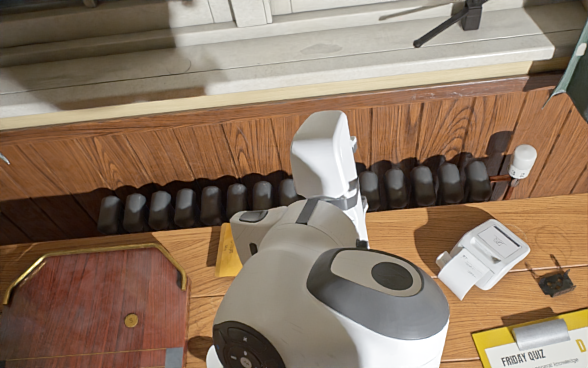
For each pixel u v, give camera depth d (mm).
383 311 399
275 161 1271
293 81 996
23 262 1165
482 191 1184
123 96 1012
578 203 1093
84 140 1180
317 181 558
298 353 397
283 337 395
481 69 1046
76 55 1070
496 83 1065
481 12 960
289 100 1089
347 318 406
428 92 1079
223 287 1081
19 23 1027
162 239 1157
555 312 982
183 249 1138
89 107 1033
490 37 981
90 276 1101
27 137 1147
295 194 1236
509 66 1042
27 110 1033
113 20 1029
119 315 1048
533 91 1105
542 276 1020
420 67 979
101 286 1086
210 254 1125
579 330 955
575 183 1407
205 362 1004
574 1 1006
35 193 1344
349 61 988
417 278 426
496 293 1013
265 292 420
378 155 1267
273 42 1038
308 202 531
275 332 395
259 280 432
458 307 1006
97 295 1076
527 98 1122
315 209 519
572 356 933
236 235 562
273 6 1016
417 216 1118
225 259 1087
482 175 1202
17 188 1323
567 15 989
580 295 993
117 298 1068
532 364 933
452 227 1096
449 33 998
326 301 414
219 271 1080
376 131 1193
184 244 1144
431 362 417
